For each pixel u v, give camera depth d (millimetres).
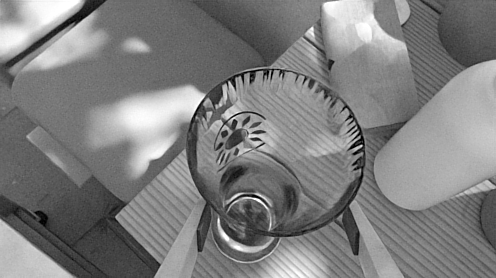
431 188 333
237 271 363
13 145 1286
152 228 371
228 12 1072
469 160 279
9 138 1293
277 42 1013
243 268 364
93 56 802
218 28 850
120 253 1192
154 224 372
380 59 405
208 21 855
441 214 393
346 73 415
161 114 768
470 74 271
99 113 761
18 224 989
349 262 371
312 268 367
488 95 259
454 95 274
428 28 469
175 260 162
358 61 413
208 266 363
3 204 954
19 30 820
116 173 728
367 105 405
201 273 360
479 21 395
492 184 407
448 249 381
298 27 918
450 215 393
